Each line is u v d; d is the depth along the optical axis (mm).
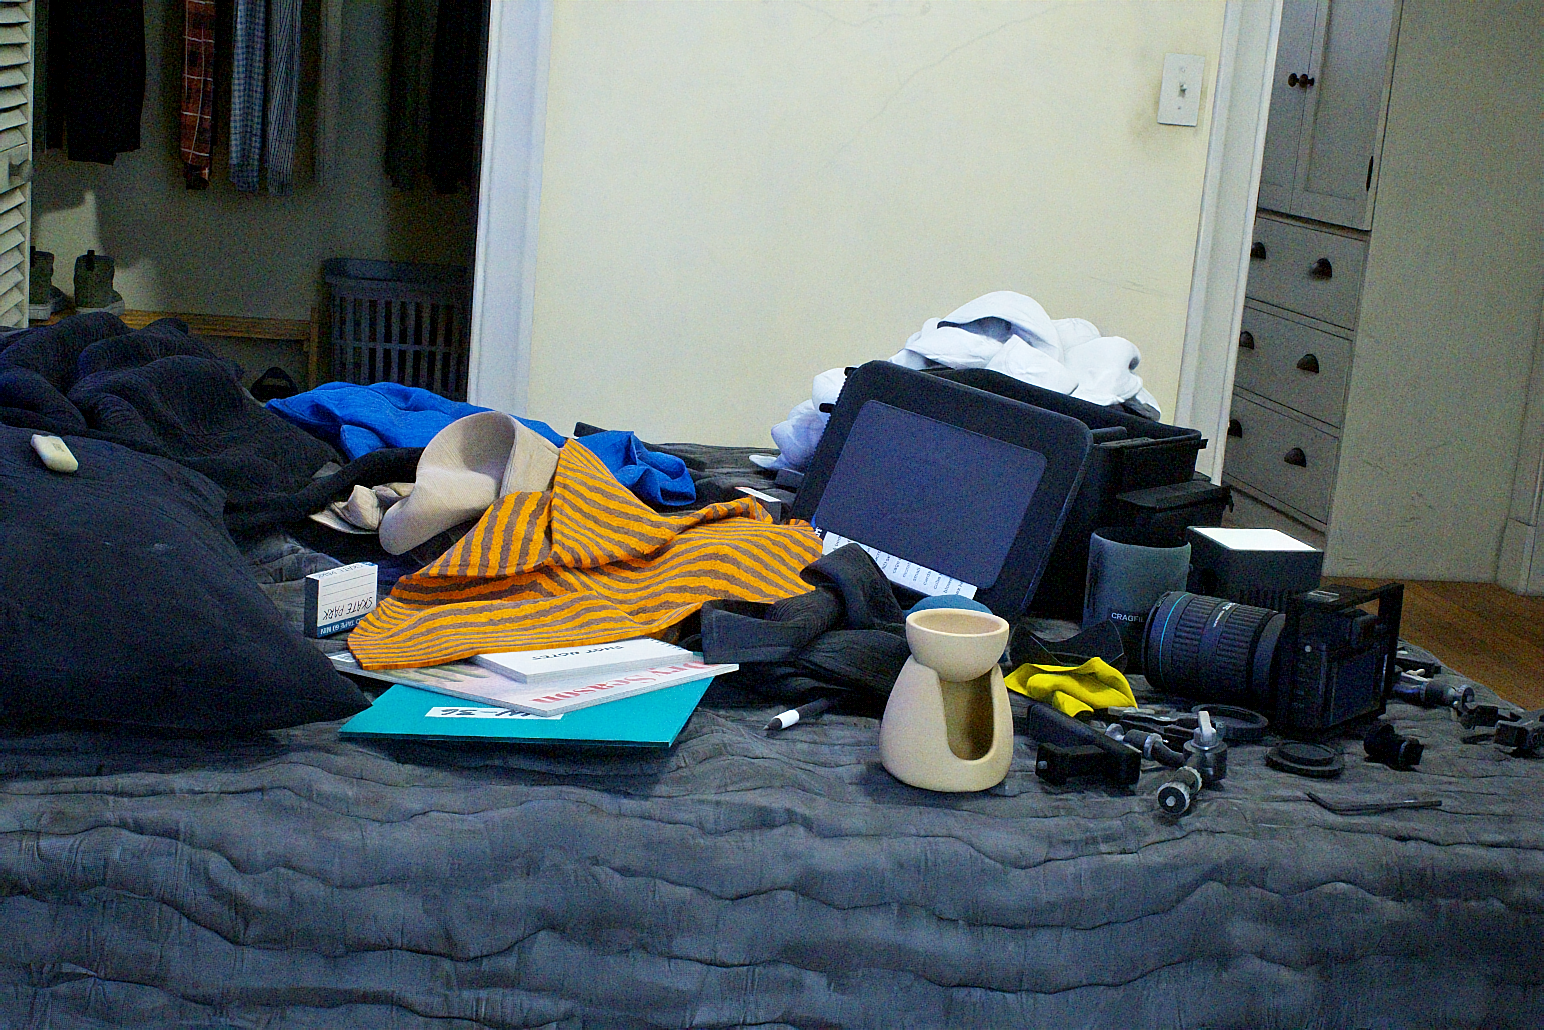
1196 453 2303
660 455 2630
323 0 4539
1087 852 1626
